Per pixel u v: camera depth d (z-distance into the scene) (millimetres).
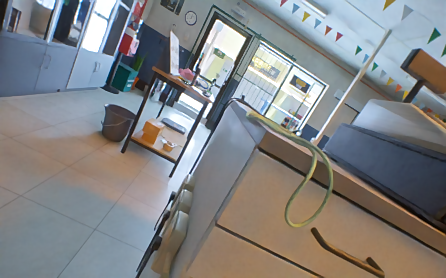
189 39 4664
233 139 484
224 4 4496
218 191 400
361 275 366
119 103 3310
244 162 336
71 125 2018
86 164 1643
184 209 577
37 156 1447
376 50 2975
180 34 4636
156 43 4677
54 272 916
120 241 1216
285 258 365
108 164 1791
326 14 3368
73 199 1297
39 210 1123
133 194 1627
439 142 401
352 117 5150
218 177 450
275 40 4688
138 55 4384
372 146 520
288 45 4718
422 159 402
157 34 4631
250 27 4618
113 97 3411
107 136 2141
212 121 5137
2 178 1170
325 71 4868
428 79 549
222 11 4457
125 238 1251
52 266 932
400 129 486
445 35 2480
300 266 368
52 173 1387
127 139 2036
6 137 1449
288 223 306
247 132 401
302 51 4753
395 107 525
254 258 354
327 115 5131
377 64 3987
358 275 366
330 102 5051
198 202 523
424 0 2215
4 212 1022
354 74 4893
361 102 5059
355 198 324
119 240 1218
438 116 4151
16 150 1396
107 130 2116
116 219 1337
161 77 1899
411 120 472
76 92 2784
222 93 4979
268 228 340
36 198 1173
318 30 4049
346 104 5000
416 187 390
